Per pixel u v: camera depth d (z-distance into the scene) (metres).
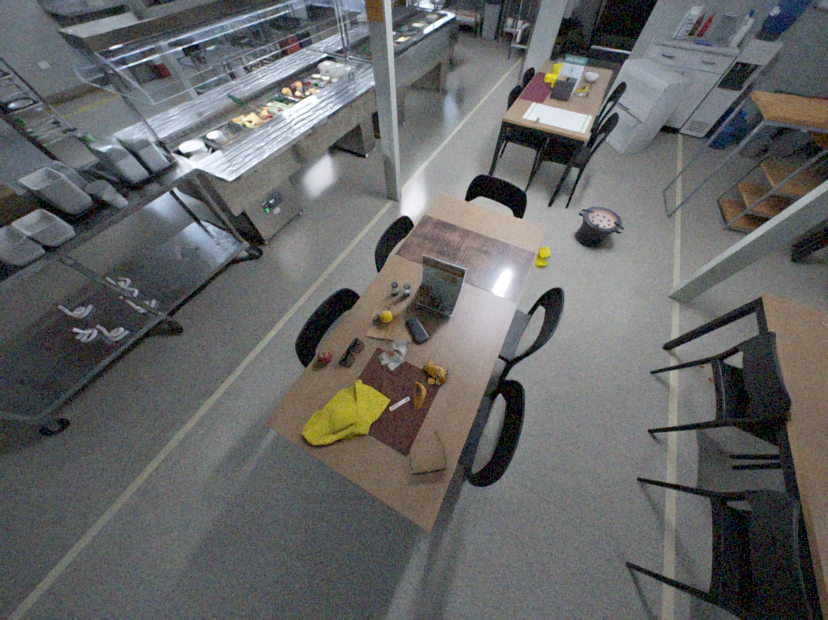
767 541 0.953
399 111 3.646
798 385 1.215
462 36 6.030
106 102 4.191
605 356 2.063
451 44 3.969
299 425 1.108
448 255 1.603
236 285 2.380
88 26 1.435
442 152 3.536
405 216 1.716
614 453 1.718
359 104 2.903
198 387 1.911
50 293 2.317
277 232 2.731
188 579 1.396
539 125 2.444
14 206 1.342
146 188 1.650
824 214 1.511
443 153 3.524
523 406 1.100
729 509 1.202
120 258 2.531
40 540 1.470
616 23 5.370
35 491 1.585
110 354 1.802
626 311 2.277
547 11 3.790
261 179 2.258
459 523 1.526
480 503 1.575
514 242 1.668
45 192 1.382
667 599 1.372
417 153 3.518
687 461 1.698
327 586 1.387
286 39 4.490
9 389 1.676
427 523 0.946
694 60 3.226
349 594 1.372
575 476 1.650
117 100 4.230
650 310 2.284
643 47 3.636
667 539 1.496
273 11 5.804
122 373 1.958
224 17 1.787
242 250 2.598
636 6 5.105
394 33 3.716
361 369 1.235
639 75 3.140
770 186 3.216
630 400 1.892
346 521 1.526
